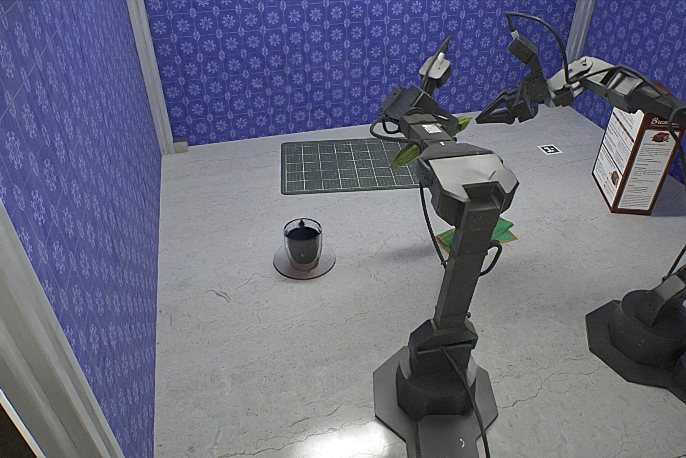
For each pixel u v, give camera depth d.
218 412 0.869
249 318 1.041
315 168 1.506
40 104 0.543
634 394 0.890
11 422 1.734
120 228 0.842
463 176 0.618
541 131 1.699
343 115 1.702
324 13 1.496
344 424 0.851
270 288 1.110
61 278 0.526
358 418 0.859
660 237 1.244
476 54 1.696
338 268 1.161
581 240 1.237
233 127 1.628
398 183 1.439
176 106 1.542
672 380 0.900
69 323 0.527
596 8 1.648
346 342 0.990
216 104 1.571
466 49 1.676
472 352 0.969
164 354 0.968
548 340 0.990
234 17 1.439
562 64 1.798
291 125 1.675
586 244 1.224
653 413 0.859
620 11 1.553
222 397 0.893
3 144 0.433
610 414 0.859
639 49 1.508
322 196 1.394
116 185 0.863
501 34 1.677
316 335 1.005
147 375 0.863
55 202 0.544
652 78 1.480
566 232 1.262
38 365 0.357
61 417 0.393
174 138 1.591
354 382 0.917
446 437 0.772
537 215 1.319
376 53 1.607
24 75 0.508
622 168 1.274
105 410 0.599
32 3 0.563
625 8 1.532
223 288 1.111
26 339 0.342
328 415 0.864
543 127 1.722
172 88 1.508
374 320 1.035
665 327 0.904
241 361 0.955
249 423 0.852
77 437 0.411
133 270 0.892
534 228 1.276
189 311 1.057
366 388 0.907
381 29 1.567
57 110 0.600
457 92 1.761
